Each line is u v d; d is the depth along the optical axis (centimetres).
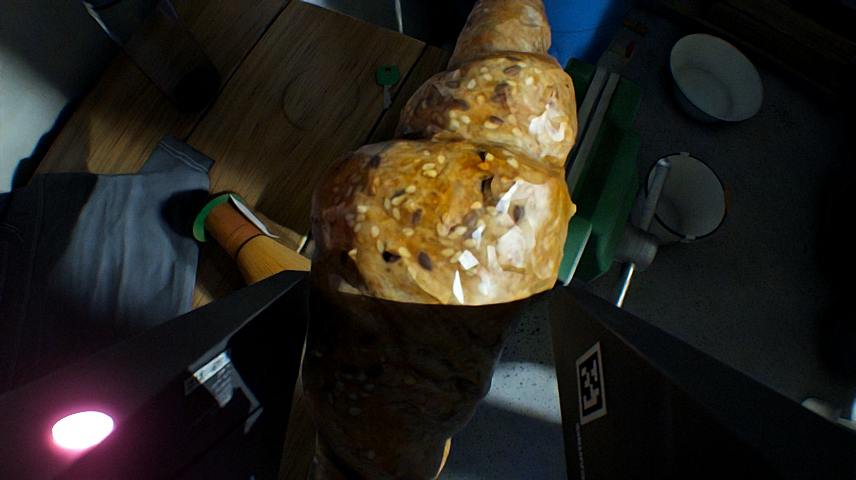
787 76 134.9
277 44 44.4
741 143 133.8
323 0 81.6
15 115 37.8
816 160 131.7
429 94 10.9
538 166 10.0
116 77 44.3
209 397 5.8
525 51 11.7
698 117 132.6
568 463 9.5
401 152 9.9
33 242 38.4
